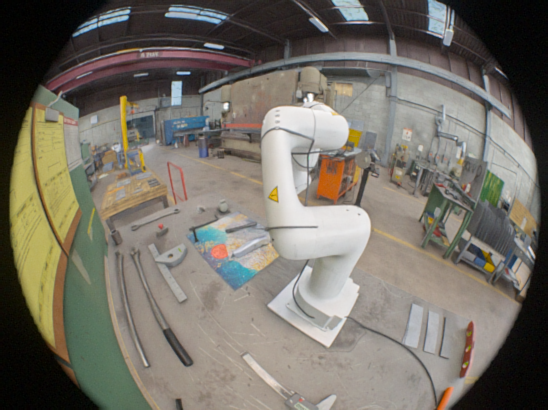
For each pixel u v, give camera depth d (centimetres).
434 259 154.3
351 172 319.4
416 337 23.0
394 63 379.6
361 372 20.0
